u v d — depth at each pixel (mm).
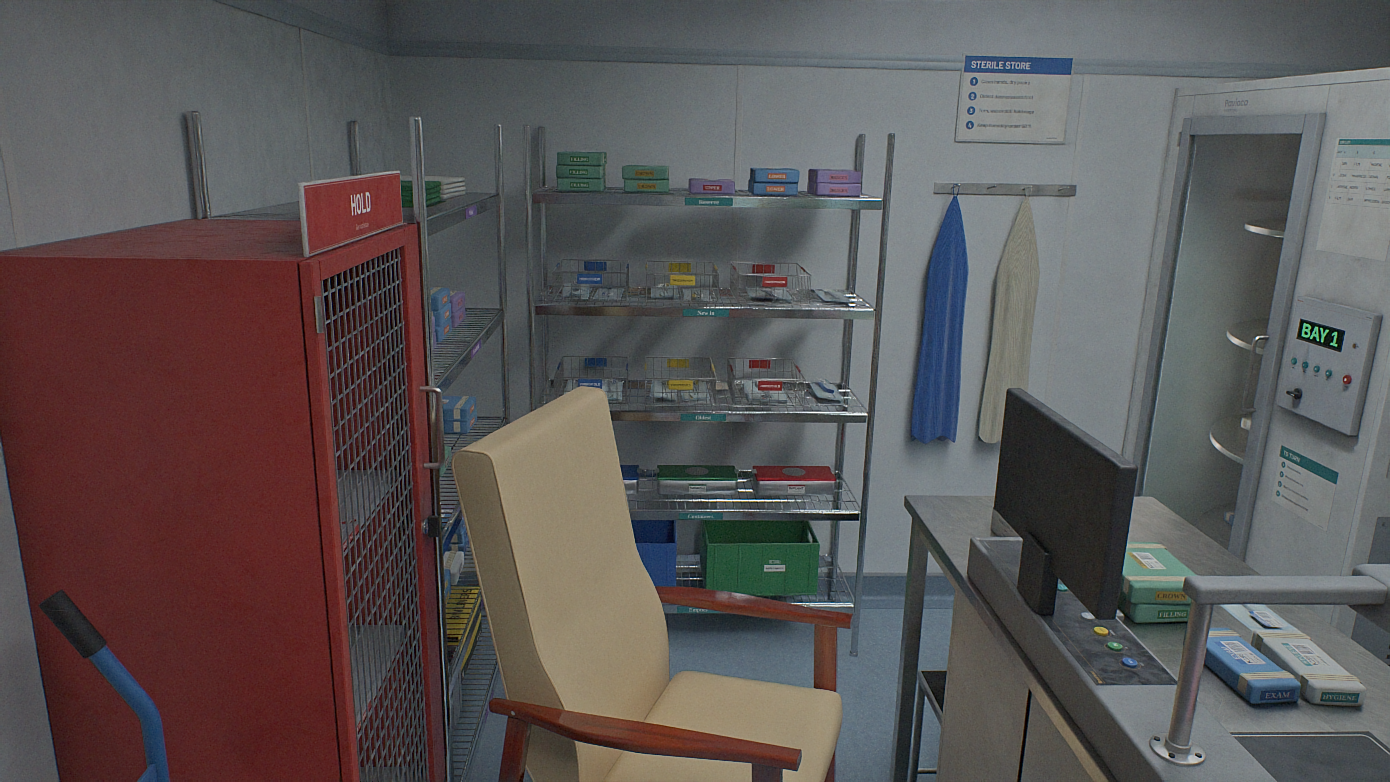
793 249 3474
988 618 1835
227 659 1417
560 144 3347
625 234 3436
